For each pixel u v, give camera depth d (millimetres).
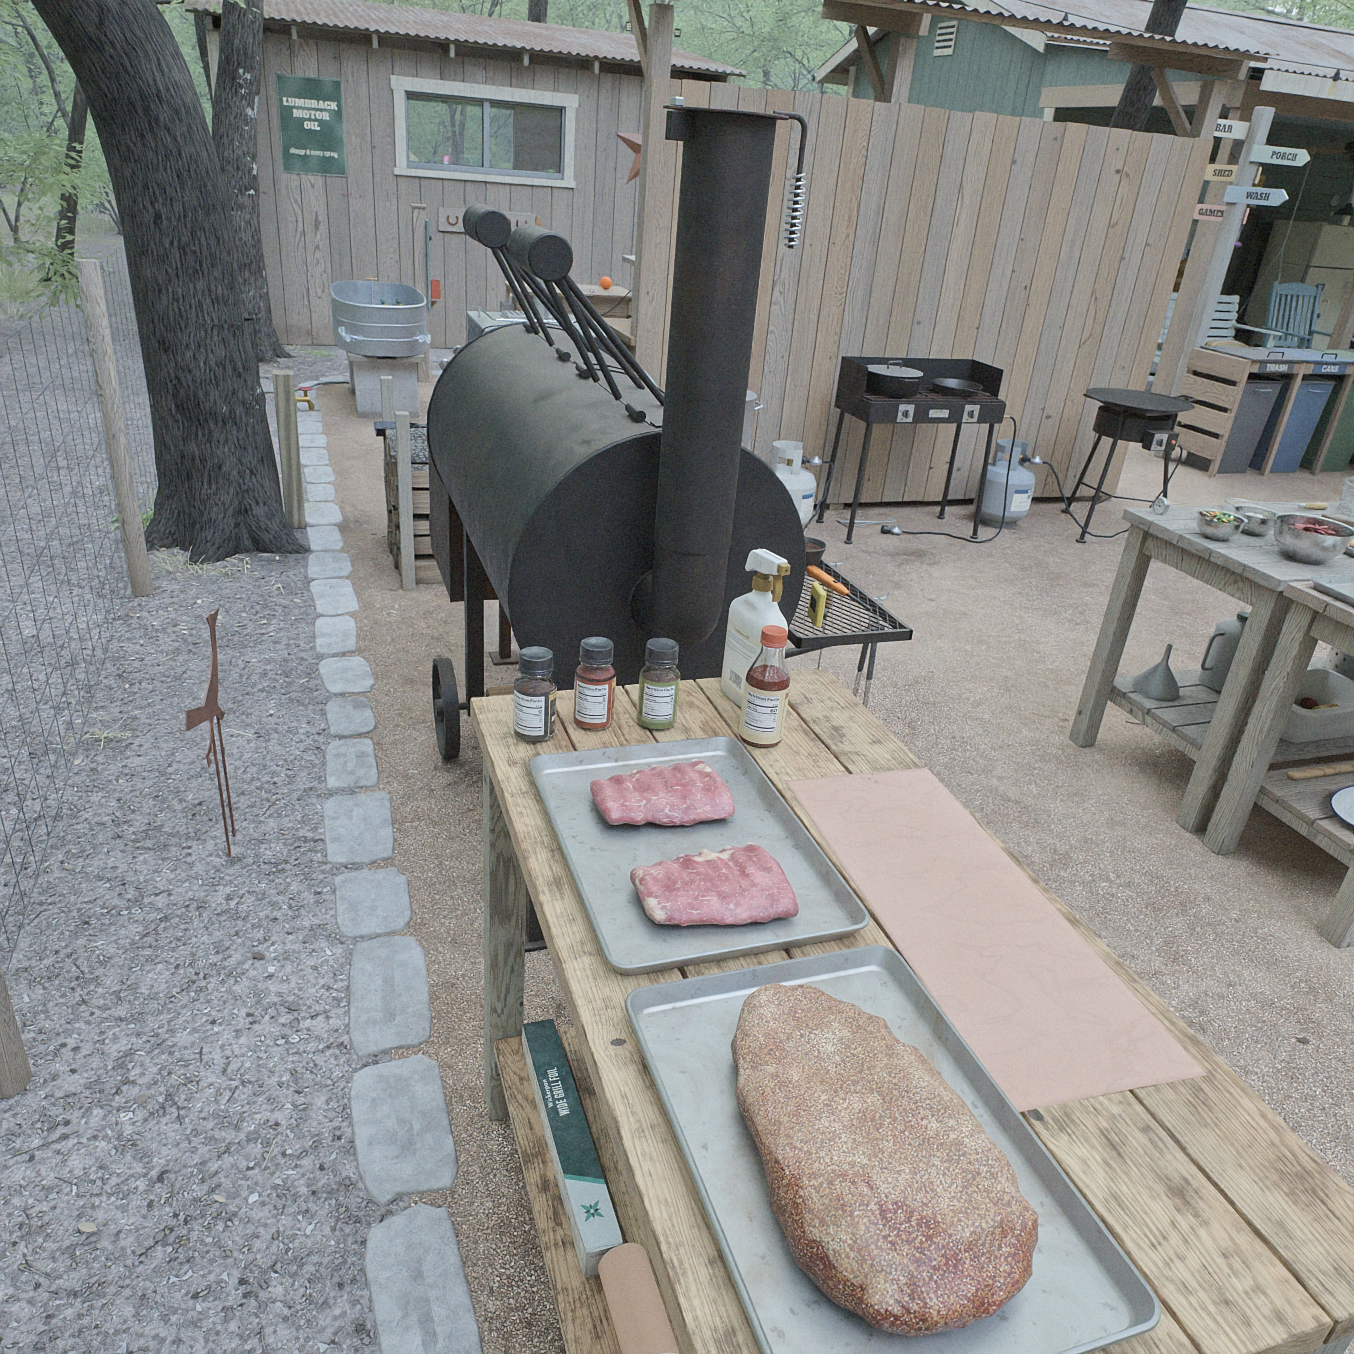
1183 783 3449
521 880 1800
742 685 1727
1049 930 1291
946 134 5118
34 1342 1617
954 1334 828
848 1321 831
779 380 5424
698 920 1227
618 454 1900
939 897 1332
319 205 8579
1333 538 2834
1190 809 3166
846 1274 813
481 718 1652
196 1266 1744
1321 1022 2483
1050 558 5440
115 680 3503
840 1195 843
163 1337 1639
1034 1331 836
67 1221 1797
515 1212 1877
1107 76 9297
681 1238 885
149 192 3954
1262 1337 848
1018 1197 869
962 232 5378
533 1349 1666
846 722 1736
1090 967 1235
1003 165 5285
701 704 1753
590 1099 1842
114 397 3781
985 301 5600
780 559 1625
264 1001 2280
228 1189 1874
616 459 1903
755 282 1654
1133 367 6105
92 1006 2229
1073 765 3499
